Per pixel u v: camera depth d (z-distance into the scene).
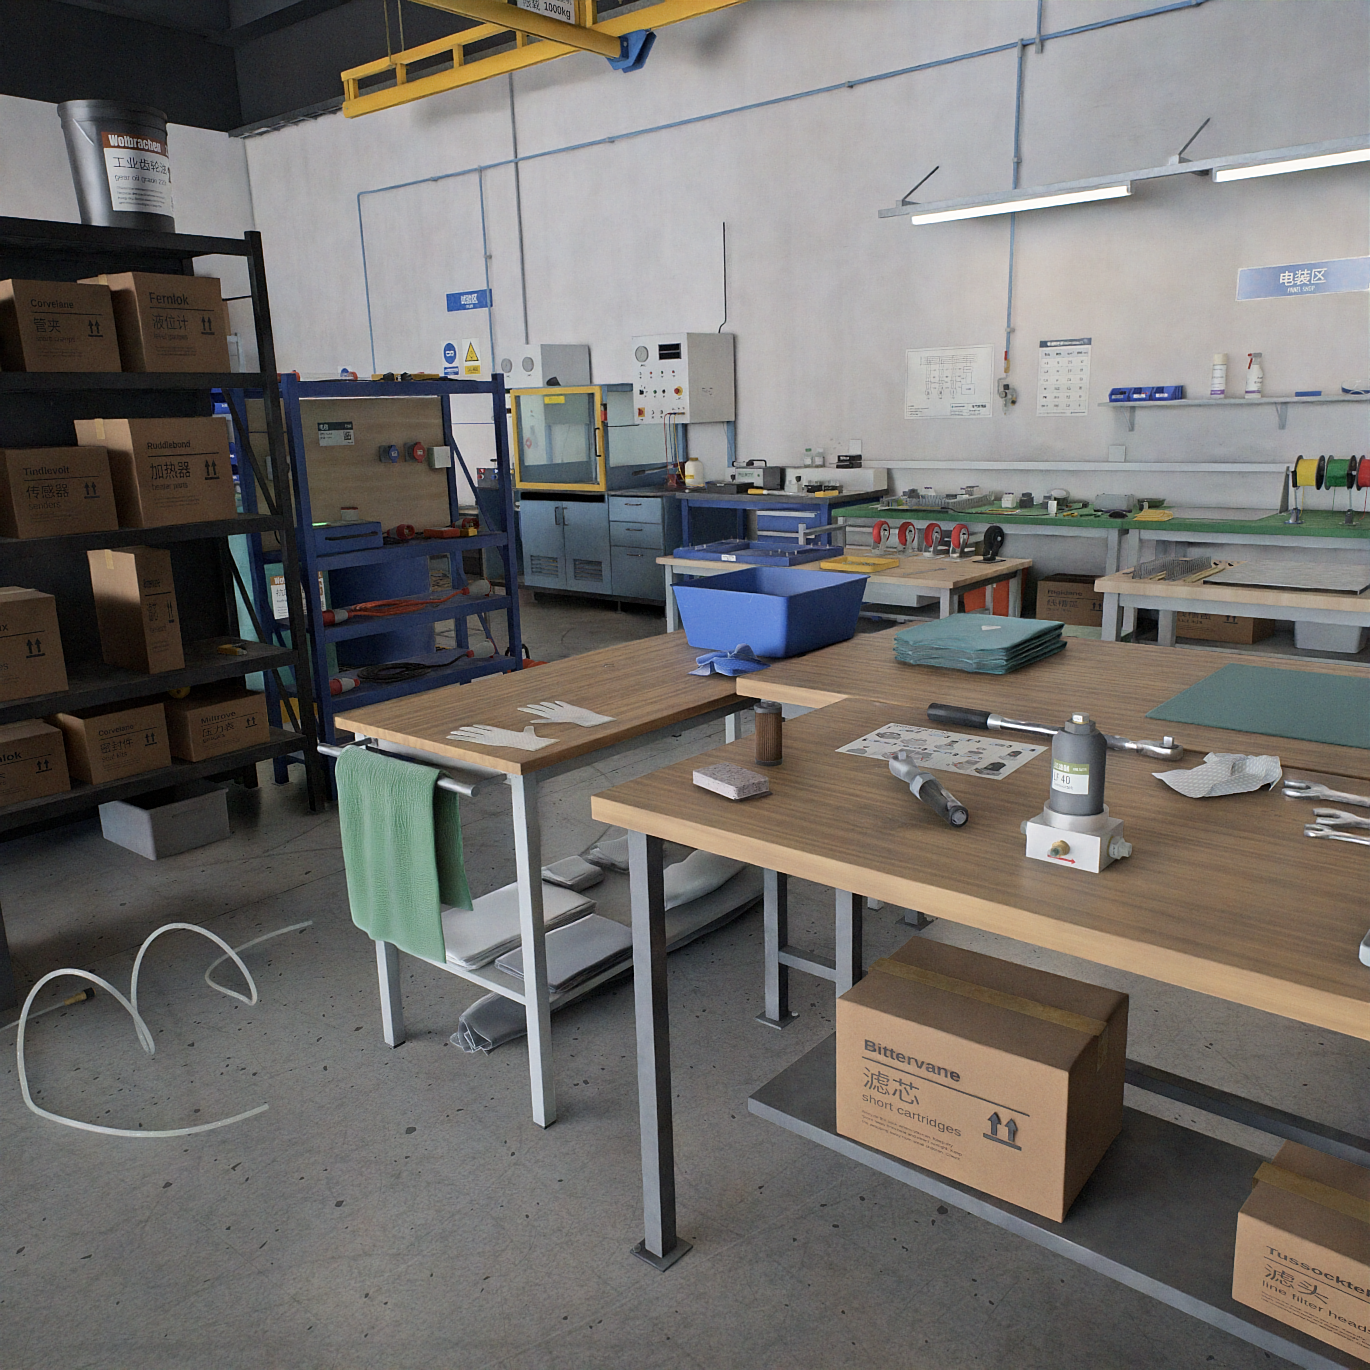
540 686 2.794
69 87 10.140
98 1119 2.521
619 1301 1.963
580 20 6.896
